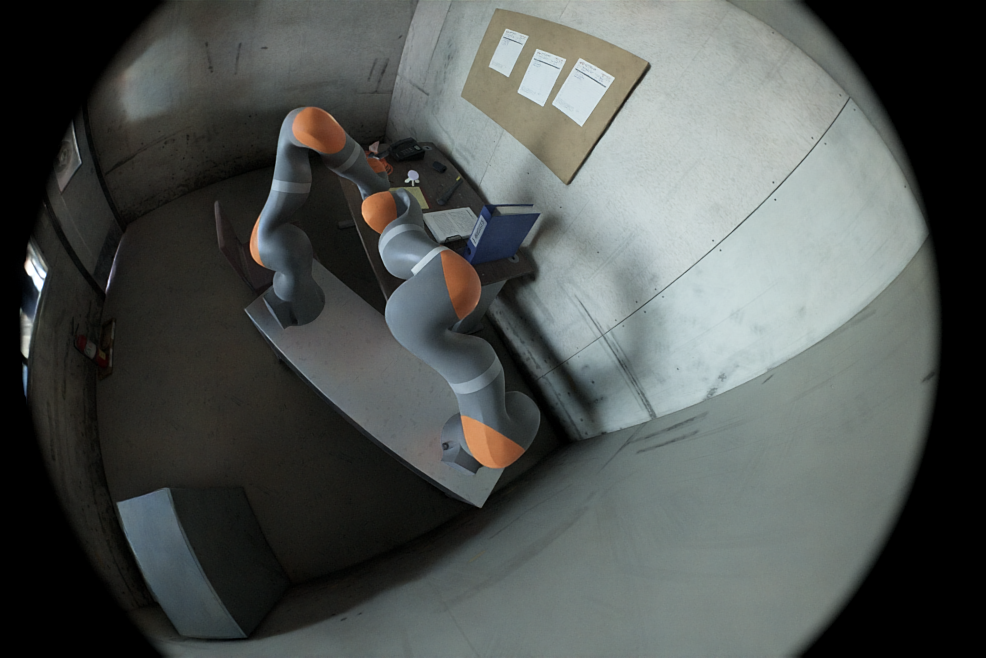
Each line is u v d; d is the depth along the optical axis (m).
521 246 1.583
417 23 1.474
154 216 1.361
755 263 0.622
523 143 1.245
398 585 0.717
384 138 2.746
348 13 1.155
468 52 1.258
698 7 0.272
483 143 1.520
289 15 0.859
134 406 0.802
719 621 0.119
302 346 1.003
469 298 0.567
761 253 0.592
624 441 1.146
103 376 0.659
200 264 1.459
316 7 0.931
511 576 0.567
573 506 0.829
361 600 0.635
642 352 1.138
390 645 0.351
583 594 0.370
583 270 1.283
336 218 2.120
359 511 1.229
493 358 0.643
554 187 1.243
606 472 0.948
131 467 0.605
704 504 0.404
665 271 0.939
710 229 0.729
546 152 1.160
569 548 0.581
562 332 1.534
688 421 0.858
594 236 1.166
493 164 1.522
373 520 1.230
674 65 0.528
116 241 0.974
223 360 1.290
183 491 0.506
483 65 1.192
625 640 0.195
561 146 1.080
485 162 1.573
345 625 0.459
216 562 0.441
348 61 1.652
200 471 0.923
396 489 1.363
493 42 1.050
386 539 1.196
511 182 1.462
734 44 0.286
